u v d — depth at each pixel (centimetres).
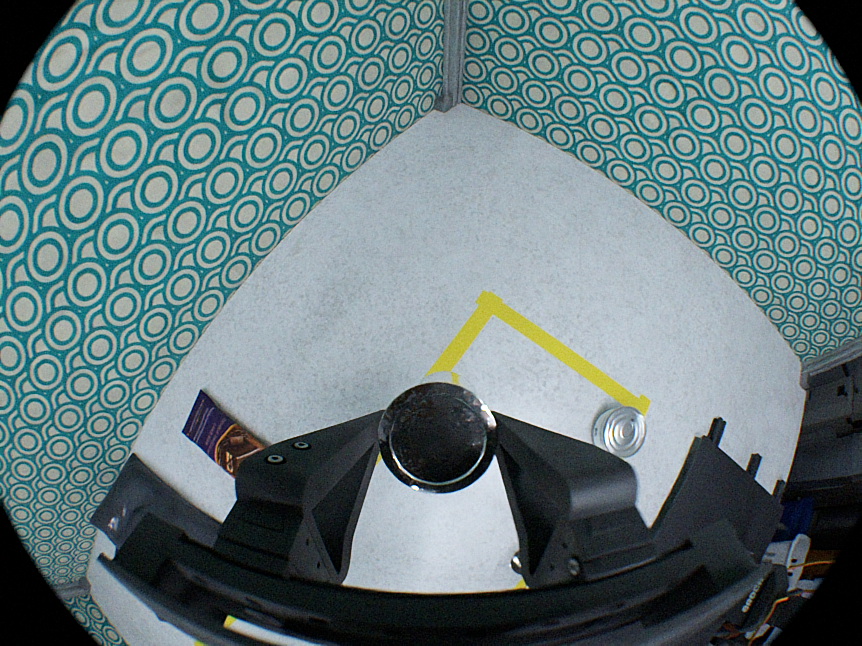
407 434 11.5
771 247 33.4
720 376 38.8
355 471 10.7
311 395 38.8
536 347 41.1
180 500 30.1
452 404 11.6
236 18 17.8
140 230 24.1
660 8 20.4
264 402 38.3
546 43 37.3
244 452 33.5
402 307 43.1
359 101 41.6
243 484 6.1
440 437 11.4
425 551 31.9
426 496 34.6
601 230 47.9
